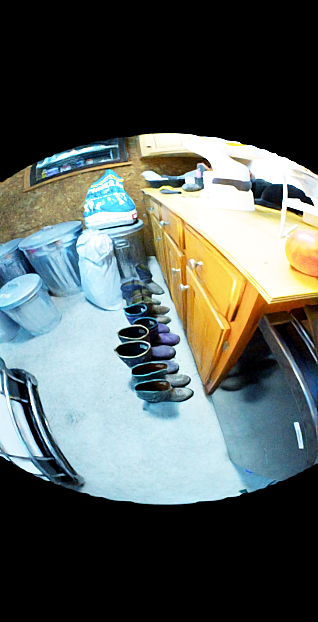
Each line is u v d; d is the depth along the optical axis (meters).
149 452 0.713
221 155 0.288
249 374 0.392
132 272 1.561
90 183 1.086
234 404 0.524
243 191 0.424
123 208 1.106
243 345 0.433
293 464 0.152
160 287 1.482
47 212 1.240
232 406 0.546
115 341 1.220
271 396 0.298
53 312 1.281
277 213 0.497
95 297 1.325
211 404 0.894
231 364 0.538
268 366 0.305
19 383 0.912
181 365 1.074
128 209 1.115
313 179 0.083
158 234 1.060
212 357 0.569
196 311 0.644
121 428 0.822
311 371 0.239
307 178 0.087
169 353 1.072
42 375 1.057
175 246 0.717
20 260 1.289
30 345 1.233
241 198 0.448
